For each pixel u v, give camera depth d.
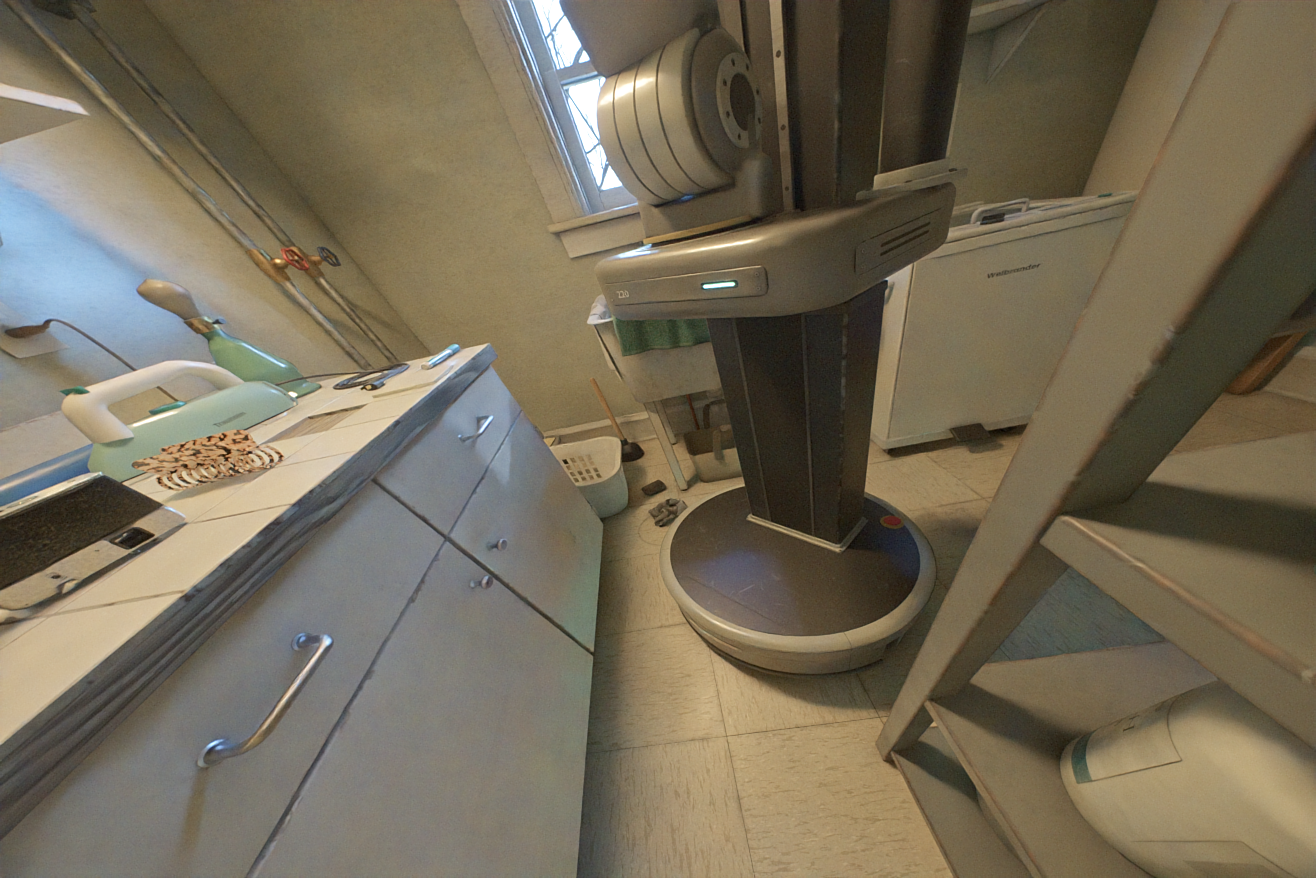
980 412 1.321
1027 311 1.072
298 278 1.111
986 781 0.346
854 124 0.382
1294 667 0.115
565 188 1.237
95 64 0.802
